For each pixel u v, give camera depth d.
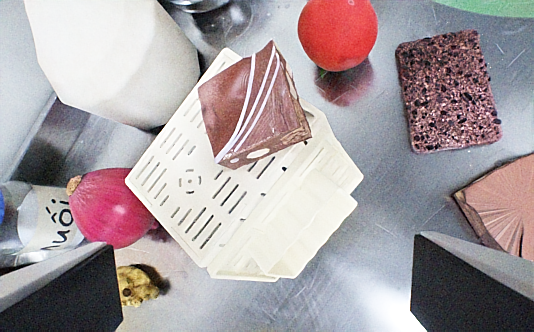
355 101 0.242
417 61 0.223
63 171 0.347
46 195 0.272
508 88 0.205
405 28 0.238
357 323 0.214
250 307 0.243
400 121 0.228
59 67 0.208
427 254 0.063
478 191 0.180
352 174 0.223
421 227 0.210
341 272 0.224
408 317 0.203
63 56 0.203
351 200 0.193
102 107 0.234
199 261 0.173
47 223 0.264
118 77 0.215
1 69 0.265
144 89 0.237
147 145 0.308
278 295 0.237
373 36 0.202
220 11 0.306
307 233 0.212
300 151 0.169
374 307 0.212
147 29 0.215
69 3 0.194
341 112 0.245
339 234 0.229
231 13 0.301
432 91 0.215
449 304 0.054
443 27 0.228
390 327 0.206
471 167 0.205
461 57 0.211
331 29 0.192
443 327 0.056
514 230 0.170
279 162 0.164
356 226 0.226
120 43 0.205
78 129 0.343
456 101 0.208
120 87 0.219
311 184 0.179
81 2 0.197
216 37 0.302
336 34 0.192
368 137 0.234
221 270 0.184
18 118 0.294
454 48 0.214
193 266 0.267
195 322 0.257
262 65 0.152
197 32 0.312
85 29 0.197
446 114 0.209
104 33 0.201
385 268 0.214
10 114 0.287
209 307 0.255
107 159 0.324
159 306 0.271
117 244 0.239
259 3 0.291
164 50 0.235
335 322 0.219
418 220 0.212
